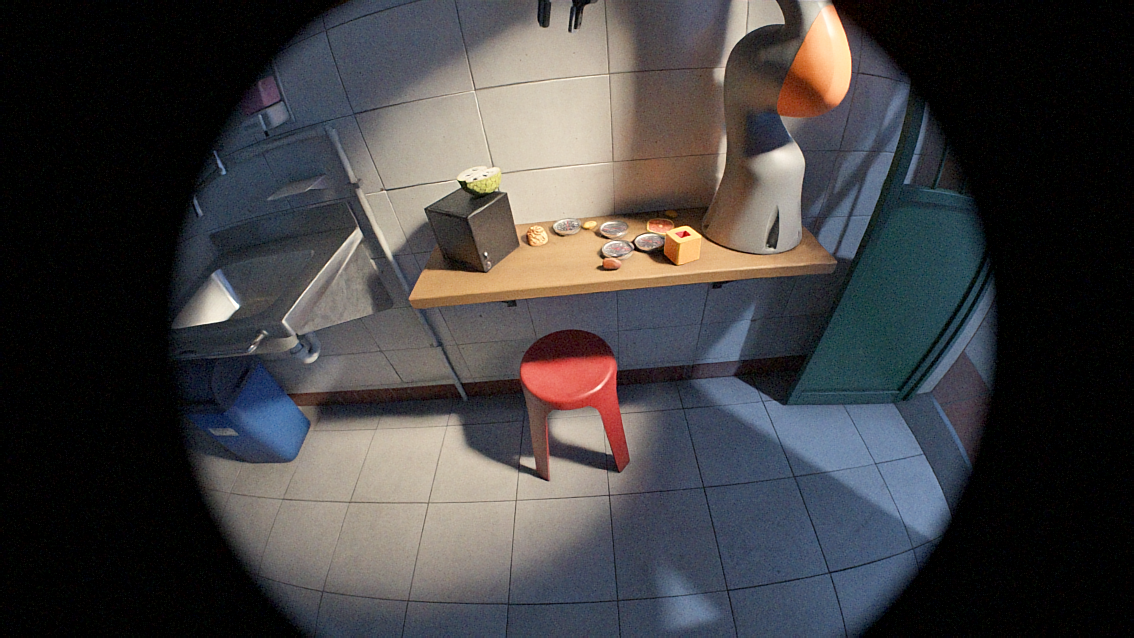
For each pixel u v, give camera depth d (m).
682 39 0.706
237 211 0.921
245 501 1.267
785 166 0.692
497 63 0.732
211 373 1.038
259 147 0.784
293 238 0.981
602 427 1.415
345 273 0.950
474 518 1.201
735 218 0.786
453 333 1.306
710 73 0.754
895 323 1.059
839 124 0.823
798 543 1.040
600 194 0.957
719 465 1.259
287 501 1.271
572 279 0.791
